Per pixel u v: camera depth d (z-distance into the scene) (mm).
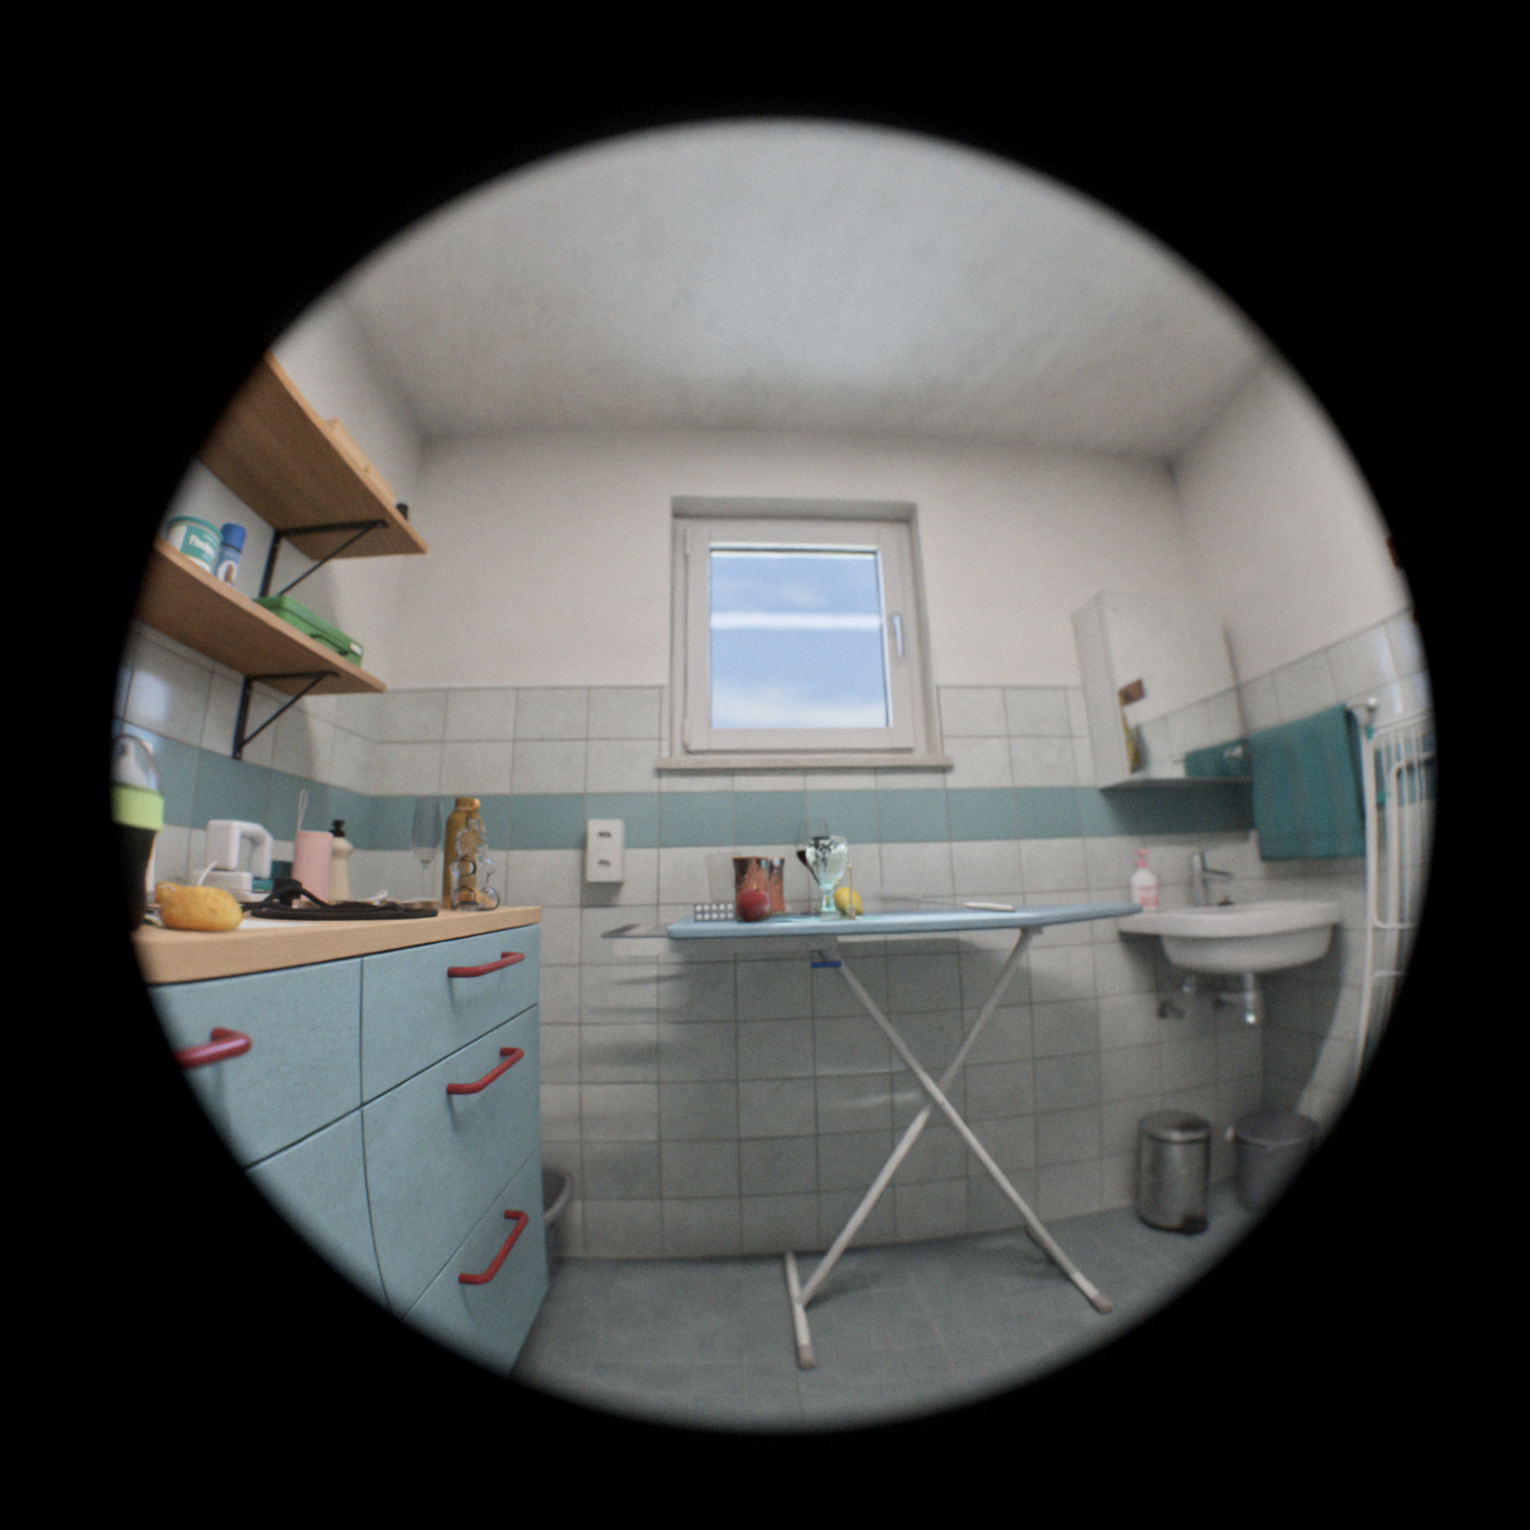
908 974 1508
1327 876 1354
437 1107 692
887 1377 892
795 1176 1393
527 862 1496
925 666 1757
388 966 612
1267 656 1559
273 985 431
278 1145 402
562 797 1534
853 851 1559
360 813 1442
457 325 1329
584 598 1650
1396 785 1141
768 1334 1043
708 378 1584
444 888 1074
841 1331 1045
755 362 1533
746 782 1575
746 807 1562
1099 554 1800
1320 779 1315
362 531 1116
